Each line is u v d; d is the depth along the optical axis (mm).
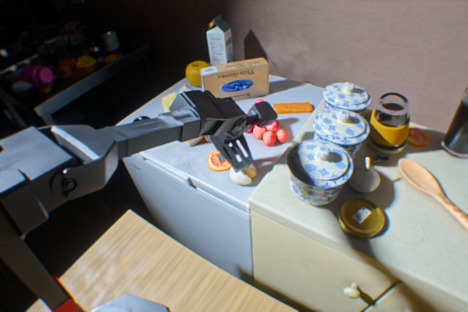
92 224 1585
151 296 498
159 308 471
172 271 537
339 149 458
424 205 446
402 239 404
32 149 197
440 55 678
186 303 484
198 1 1078
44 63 1396
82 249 1452
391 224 428
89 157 212
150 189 945
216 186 638
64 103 1148
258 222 551
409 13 664
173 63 1431
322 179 414
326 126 506
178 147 755
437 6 615
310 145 470
